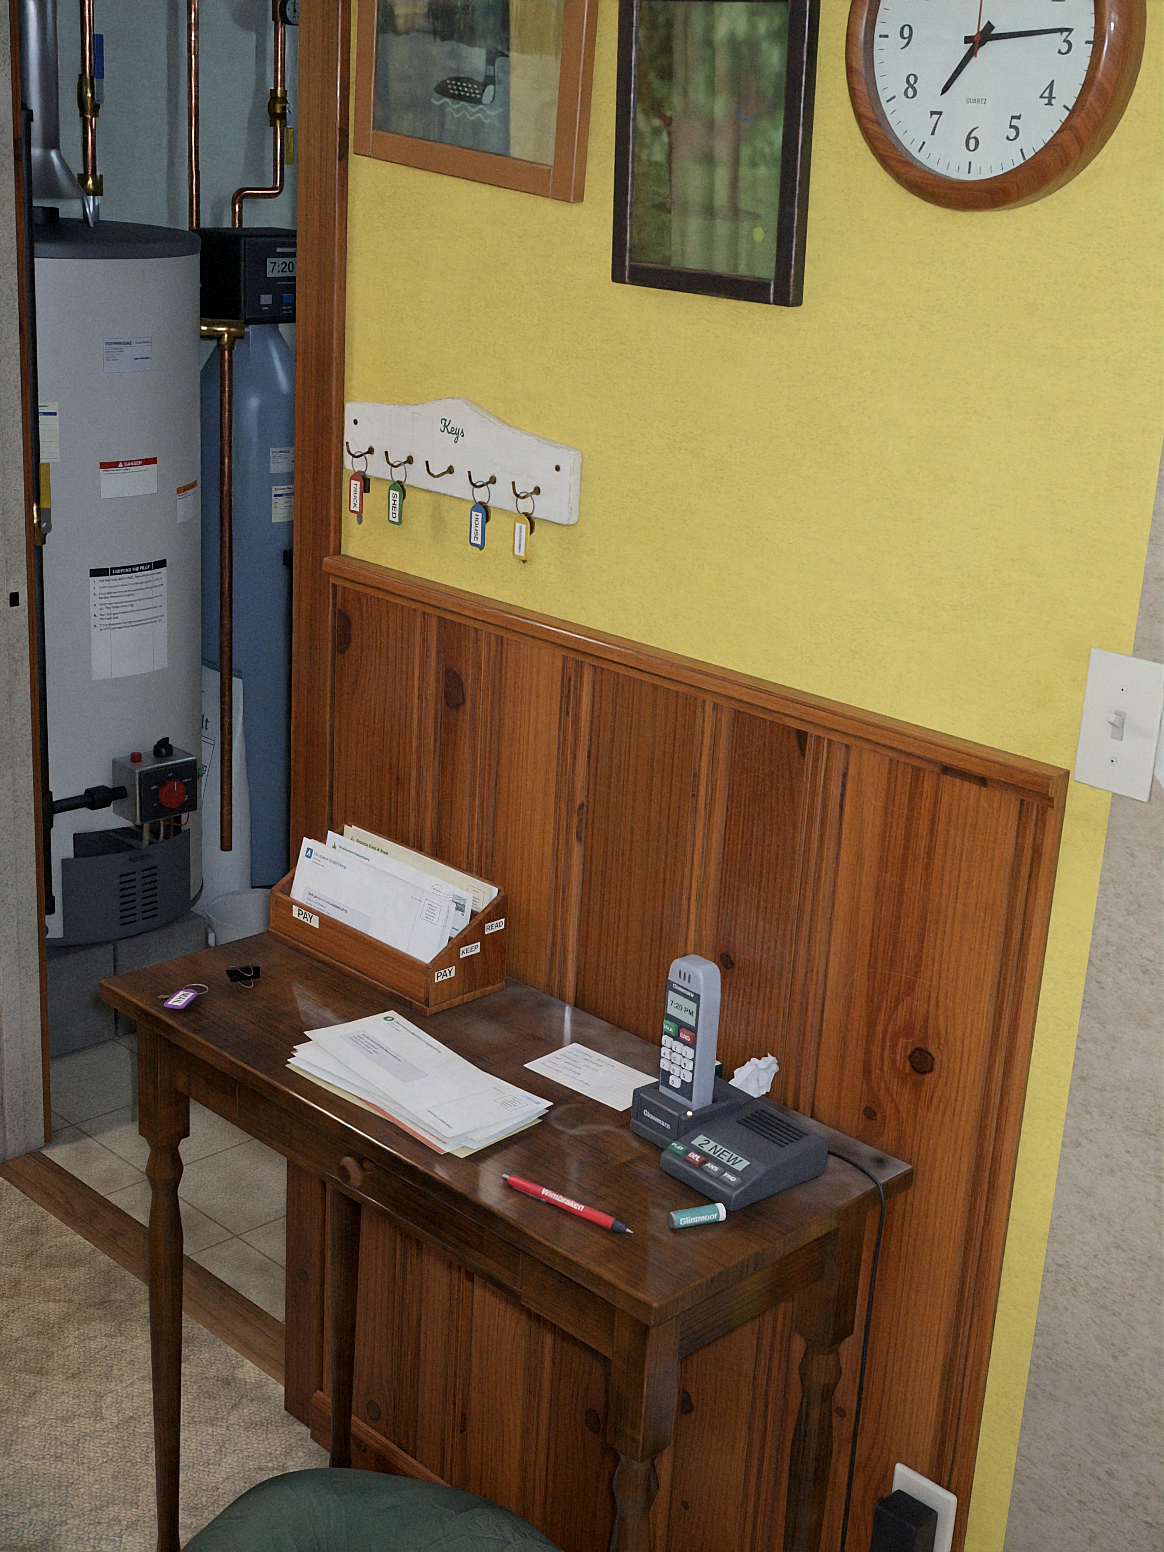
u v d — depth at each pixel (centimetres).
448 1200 179.3
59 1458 260.3
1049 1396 183.5
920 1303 190.1
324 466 228.5
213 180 398.5
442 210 210.0
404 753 228.5
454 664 219.5
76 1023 366.3
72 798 337.0
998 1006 177.5
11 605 304.6
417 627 223.0
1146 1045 169.4
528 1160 183.6
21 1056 325.9
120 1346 283.8
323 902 223.9
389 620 225.9
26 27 328.4
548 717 210.7
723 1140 182.0
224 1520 229.7
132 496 337.6
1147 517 160.3
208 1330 288.6
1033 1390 184.6
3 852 313.6
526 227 202.0
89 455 330.9
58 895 352.2
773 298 179.5
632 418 196.8
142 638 346.5
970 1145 182.5
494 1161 183.1
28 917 321.3
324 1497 231.5
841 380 178.6
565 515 203.6
